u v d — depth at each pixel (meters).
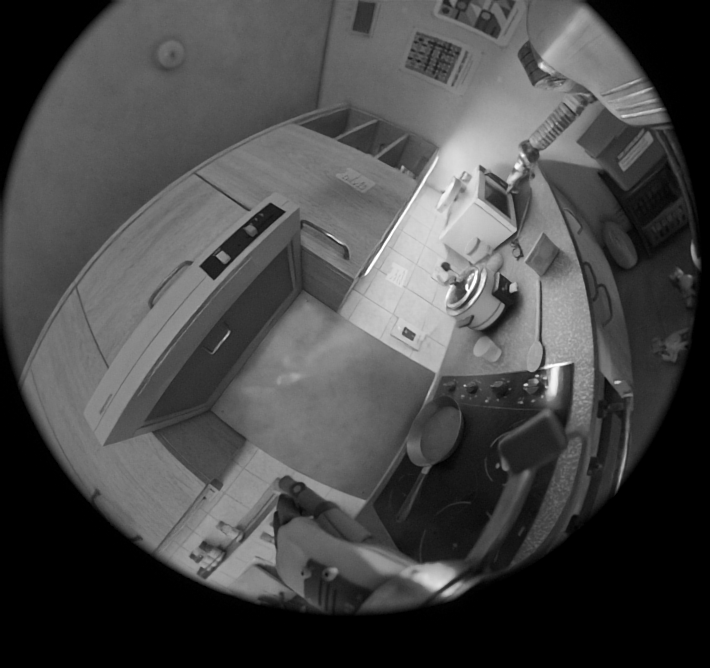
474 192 0.780
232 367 0.520
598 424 0.124
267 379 0.592
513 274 0.602
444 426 0.449
